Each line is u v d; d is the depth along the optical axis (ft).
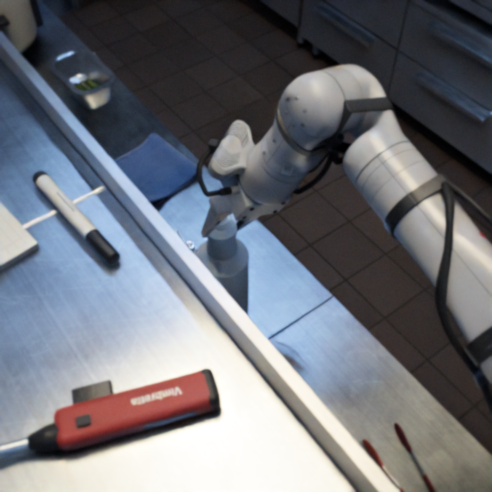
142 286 1.774
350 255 7.698
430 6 7.463
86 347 1.654
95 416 1.466
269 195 2.572
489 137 7.707
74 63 5.043
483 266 1.799
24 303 1.741
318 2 9.142
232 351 1.644
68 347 1.654
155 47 10.410
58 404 1.555
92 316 1.713
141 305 1.734
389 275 7.508
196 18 10.935
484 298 1.779
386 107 2.097
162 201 4.268
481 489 3.083
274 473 1.447
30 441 1.445
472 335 1.794
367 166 2.017
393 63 8.469
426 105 8.333
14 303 1.741
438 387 6.608
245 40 10.519
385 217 2.016
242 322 1.584
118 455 1.475
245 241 4.059
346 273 7.530
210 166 2.545
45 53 5.343
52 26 5.594
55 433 1.446
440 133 8.366
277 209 2.816
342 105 2.091
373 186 2.013
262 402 1.555
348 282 7.456
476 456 3.184
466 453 3.193
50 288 1.771
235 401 1.557
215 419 1.529
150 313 1.718
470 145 8.027
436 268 1.872
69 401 1.560
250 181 2.568
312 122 2.092
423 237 1.904
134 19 10.930
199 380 1.522
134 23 10.853
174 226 4.141
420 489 3.084
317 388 3.420
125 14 11.029
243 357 1.633
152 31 10.698
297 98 2.088
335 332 3.636
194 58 10.216
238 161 2.578
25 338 1.672
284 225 8.002
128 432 1.479
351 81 2.123
